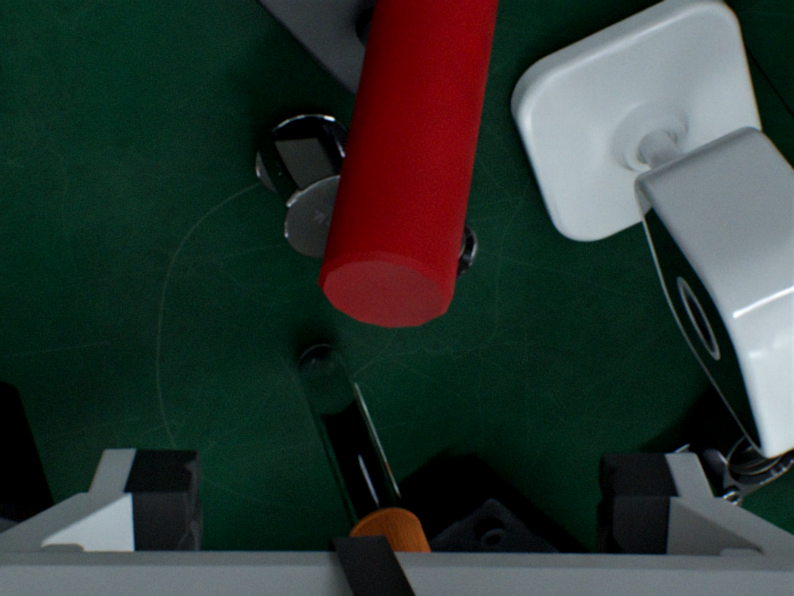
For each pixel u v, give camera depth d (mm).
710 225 330
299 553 209
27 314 387
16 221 370
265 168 362
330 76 356
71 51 346
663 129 389
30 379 400
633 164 392
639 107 387
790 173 333
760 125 406
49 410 408
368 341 424
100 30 345
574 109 384
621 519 243
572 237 410
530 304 432
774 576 204
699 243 327
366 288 226
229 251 392
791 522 528
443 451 459
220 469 438
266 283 402
